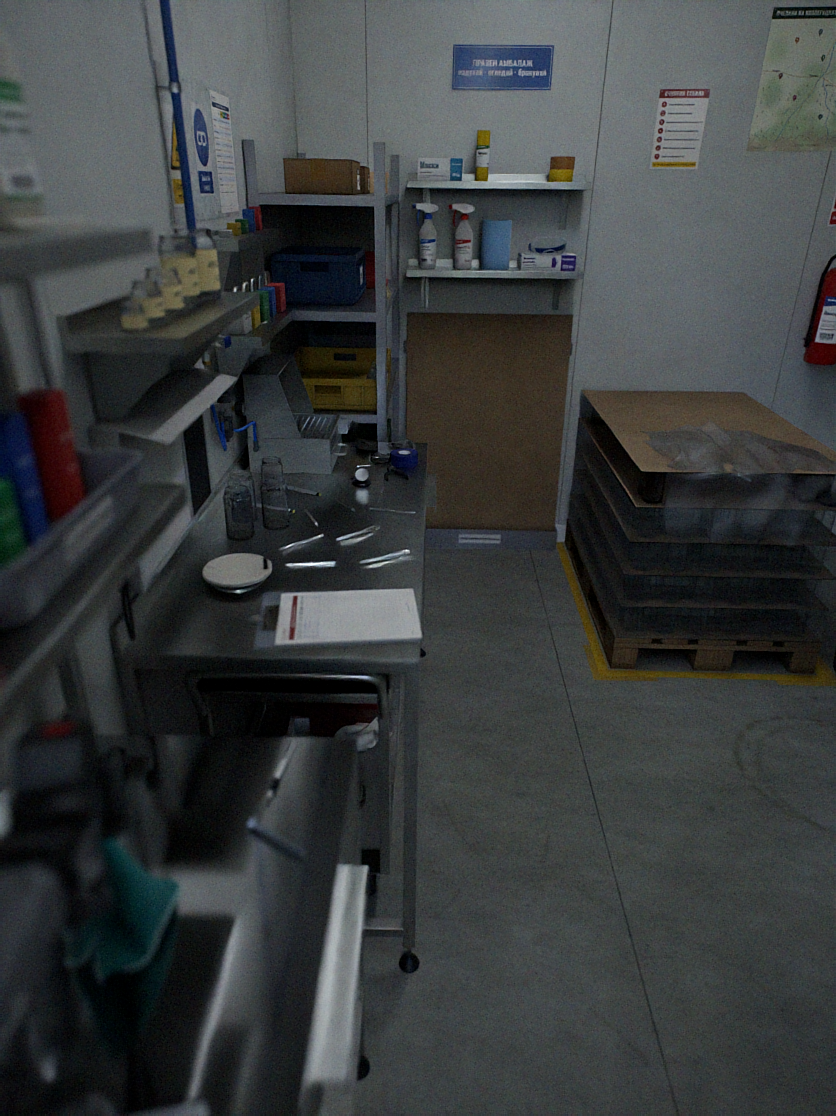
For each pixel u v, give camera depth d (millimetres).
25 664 681
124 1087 799
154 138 1663
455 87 3230
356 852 1367
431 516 3991
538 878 2111
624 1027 1748
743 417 3318
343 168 2452
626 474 3047
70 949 901
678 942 1943
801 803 2387
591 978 1851
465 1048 1700
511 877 2112
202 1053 829
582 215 3435
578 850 2201
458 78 3217
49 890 561
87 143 1348
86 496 1023
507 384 3732
